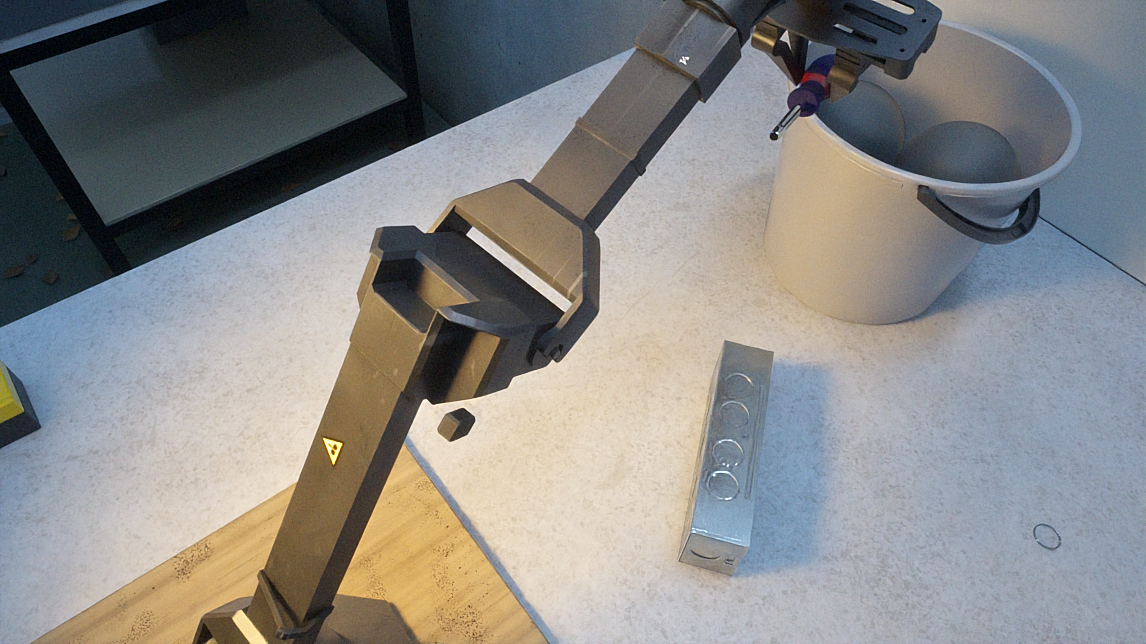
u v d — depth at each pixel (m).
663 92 0.412
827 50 0.835
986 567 0.712
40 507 0.708
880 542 0.722
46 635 0.625
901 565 0.710
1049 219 0.995
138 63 2.227
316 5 2.861
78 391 0.784
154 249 2.100
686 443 0.778
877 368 0.844
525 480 0.745
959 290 0.919
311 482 0.415
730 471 0.681
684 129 1.081
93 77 2.179
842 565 0.707
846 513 0.739
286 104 2.143
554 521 0.721
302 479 0.419
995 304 0.908
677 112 0.415
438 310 0.349
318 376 0.807
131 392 0.786
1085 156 0.921
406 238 0.391
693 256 0.934
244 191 2.251
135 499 0.717
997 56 0.816
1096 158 0.913
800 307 0.893
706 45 0.408
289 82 2.204
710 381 0.822
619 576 0.692
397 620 0.635
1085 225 0.961
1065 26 0.871
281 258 0.904
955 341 0.872
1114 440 0.801
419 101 2.244
